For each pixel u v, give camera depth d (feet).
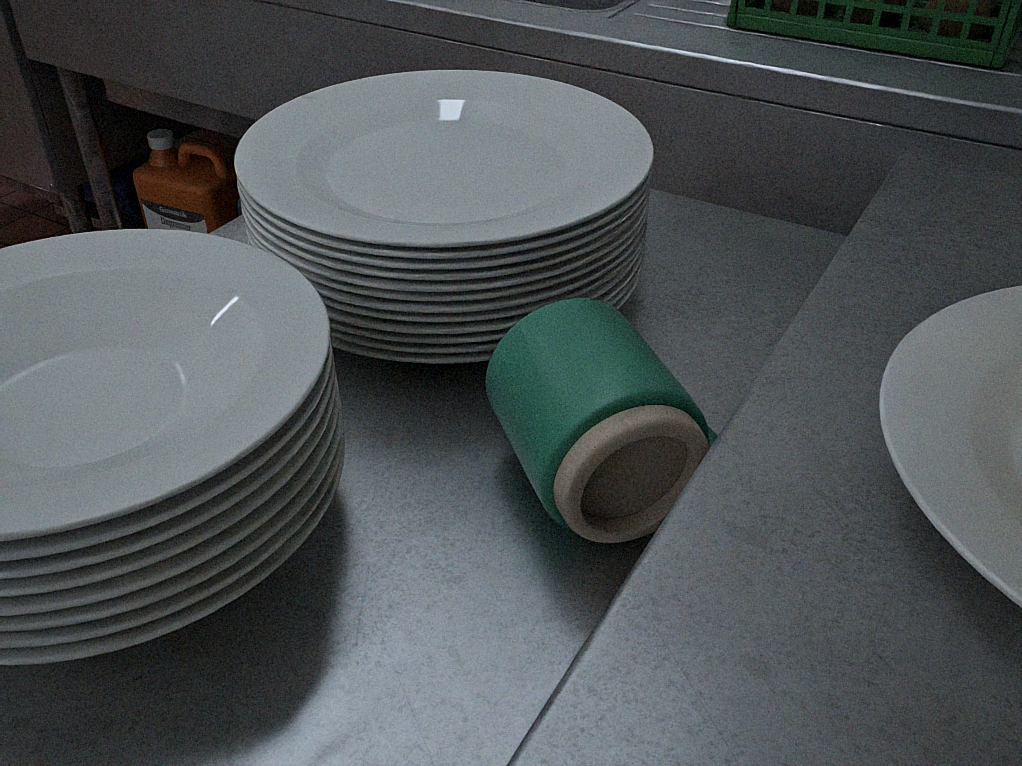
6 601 1.233
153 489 1.210
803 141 3.525
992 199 2.005
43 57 5.498
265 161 2.044
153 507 1.230
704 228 2.491
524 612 1.502
